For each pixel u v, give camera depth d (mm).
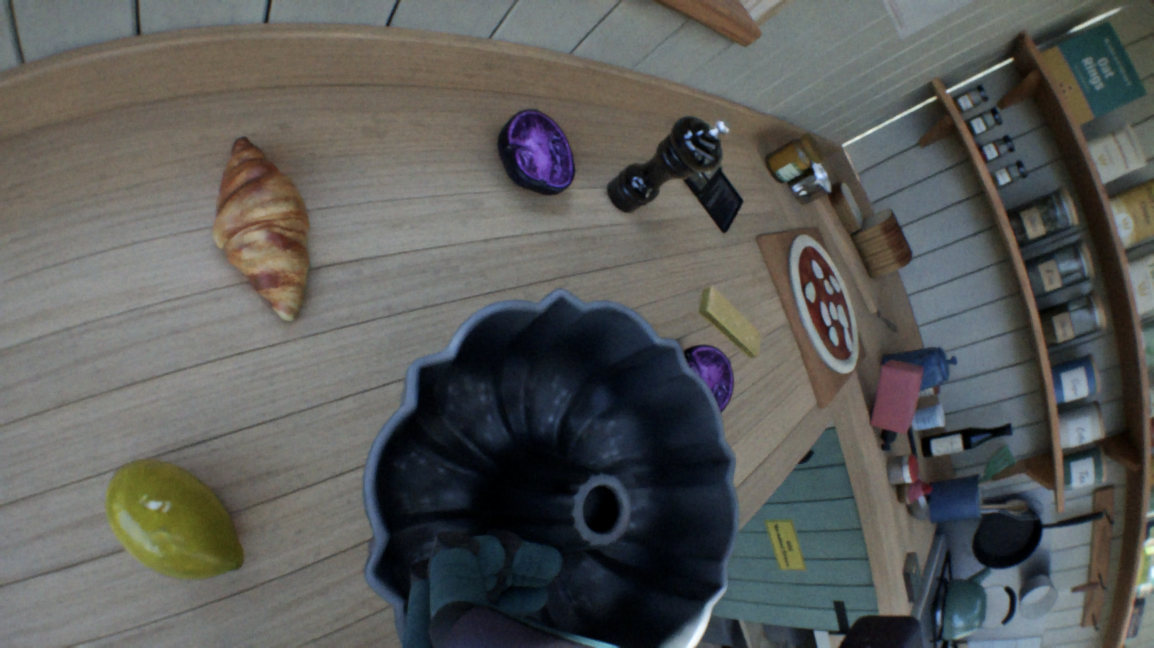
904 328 1100
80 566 118
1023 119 721
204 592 167
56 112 139
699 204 590
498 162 396
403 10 280
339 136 304
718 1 368
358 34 269
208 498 164
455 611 84
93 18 117
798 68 595
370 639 218
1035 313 698
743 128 747
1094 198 548
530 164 372
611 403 360
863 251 958
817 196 826
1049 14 456
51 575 100
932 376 820
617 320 302
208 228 227
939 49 601
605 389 362
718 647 1377
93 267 168
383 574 176
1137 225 489
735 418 501
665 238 516
